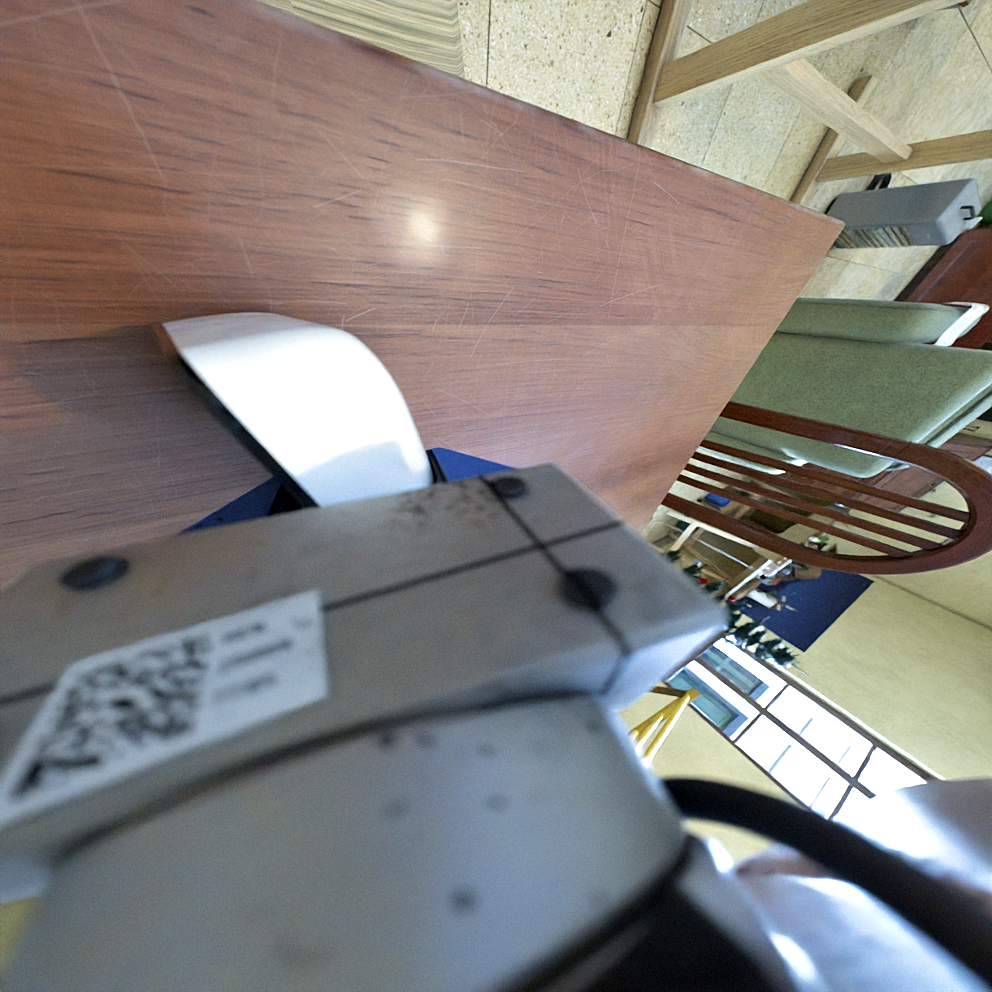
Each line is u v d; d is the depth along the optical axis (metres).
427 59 0.258
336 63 0.091
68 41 0.073
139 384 0.116
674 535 3.259
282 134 0.095
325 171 0.104
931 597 2.800
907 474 2.398
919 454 0.496
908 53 0.977
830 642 2.416
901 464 1.170
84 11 0.071
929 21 0.940
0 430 0.107
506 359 0.183
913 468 2.360
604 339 0.209
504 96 0.113
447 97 0.106
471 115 0.111
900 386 1.026
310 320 0.128
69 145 0.081
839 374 1.122
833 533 0.612
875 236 1.233
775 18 0.541
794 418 0.581
